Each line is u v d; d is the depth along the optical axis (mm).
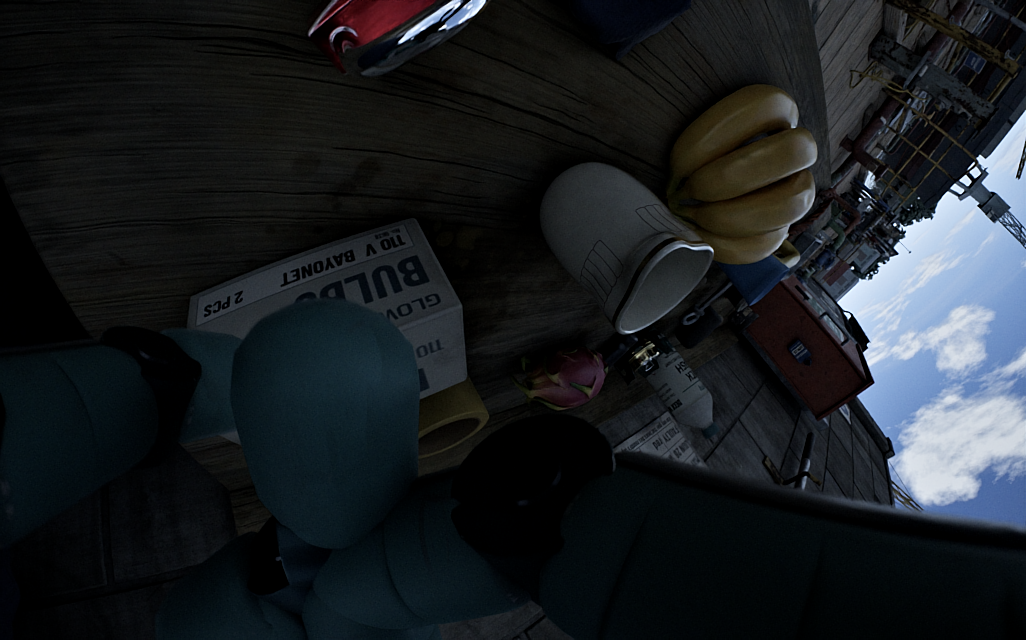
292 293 118
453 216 169
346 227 138
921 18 935
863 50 1453
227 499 287
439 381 166
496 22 98
